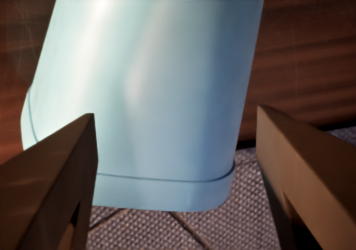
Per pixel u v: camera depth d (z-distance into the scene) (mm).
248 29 202
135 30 190
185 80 198
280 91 282
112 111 198
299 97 286
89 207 129
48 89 208
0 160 268
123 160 204
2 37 241
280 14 263
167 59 194
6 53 245
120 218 294
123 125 200
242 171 295
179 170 210
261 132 133
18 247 85
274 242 325
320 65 280
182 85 199
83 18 194
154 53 193
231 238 317
